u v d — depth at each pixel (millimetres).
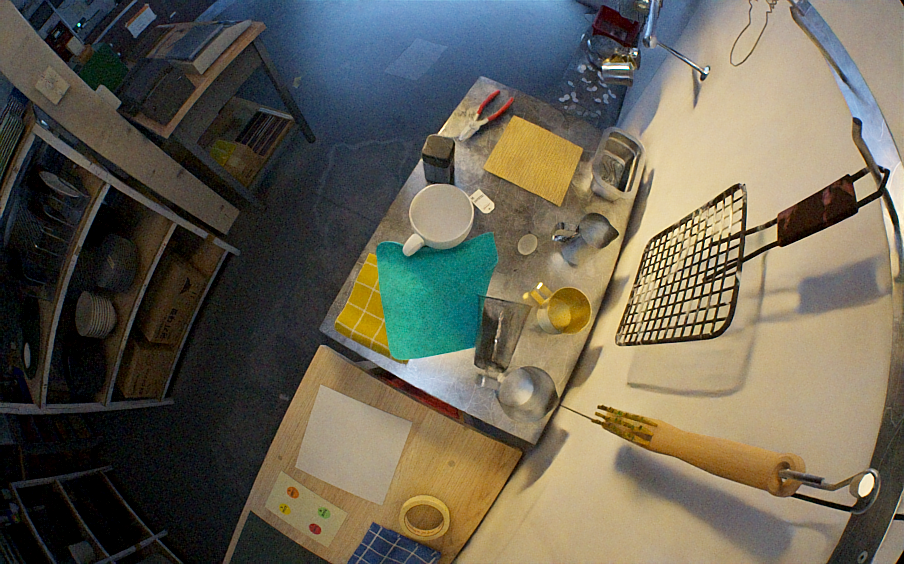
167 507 1204
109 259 862
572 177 648
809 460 84
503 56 1853
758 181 241
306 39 1943
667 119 610
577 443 415
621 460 295
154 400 1217
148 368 1132
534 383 548
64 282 574
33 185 499
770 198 215
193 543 1156
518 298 592
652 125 717
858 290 87
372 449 577
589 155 661
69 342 756
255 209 1615
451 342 573
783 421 123
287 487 554
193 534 1175
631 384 366
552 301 588
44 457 693
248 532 518
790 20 149
